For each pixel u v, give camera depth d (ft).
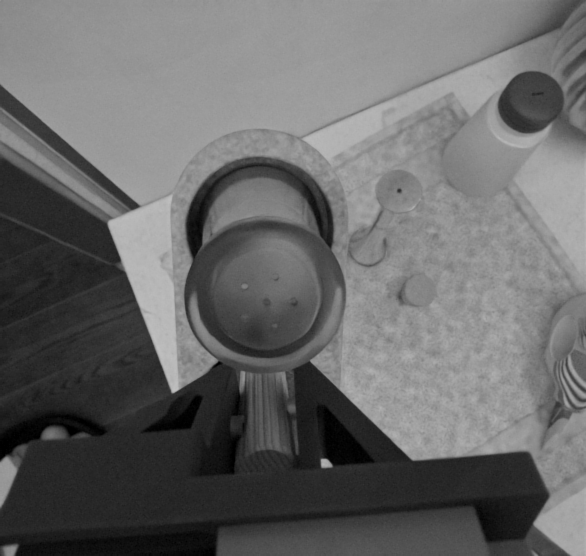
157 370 4.232
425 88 1.375
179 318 0.638
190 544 0.254
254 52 0.932
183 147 1.155
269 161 0.638
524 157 1.094
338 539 0.228
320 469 0.248
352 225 1.297
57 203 1.444
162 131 1.053
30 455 0.264
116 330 4.308
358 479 0.243
